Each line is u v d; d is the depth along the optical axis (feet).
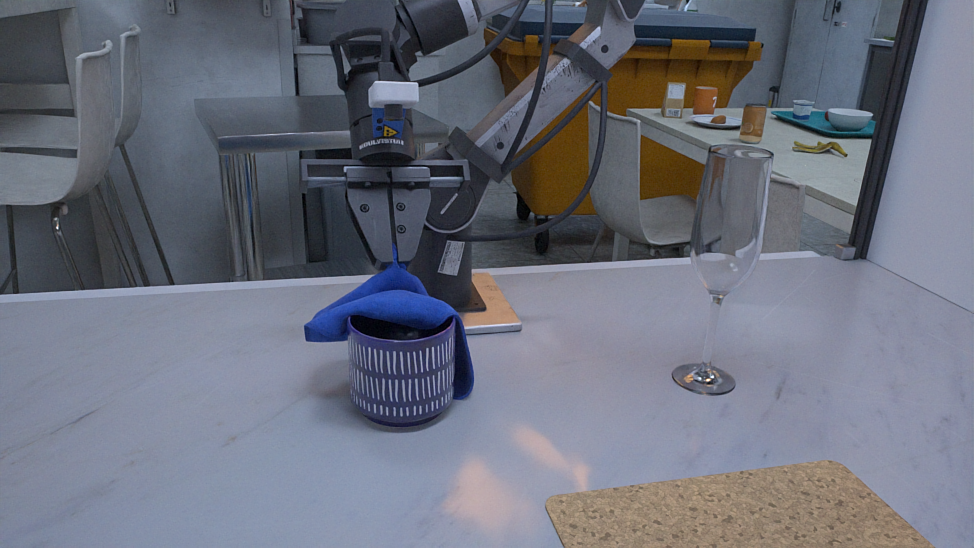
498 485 1.800
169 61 8.100
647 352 2.474
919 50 3.054
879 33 15.864
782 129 8.317
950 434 2.082
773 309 2.843
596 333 2.593
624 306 2.817
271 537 1.607
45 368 2.233
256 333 2.497
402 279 2.146
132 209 8.585
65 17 7.465
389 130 2.151
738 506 1.747
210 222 8.849
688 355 2.465
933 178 3.024
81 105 5.012
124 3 7.796
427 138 6.702
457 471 1.845
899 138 3.183
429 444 1.946
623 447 1.966
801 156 7.023
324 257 10.848
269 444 1.920
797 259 3.376
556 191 11.026
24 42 7.716
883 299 2.976
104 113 5.391
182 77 8.190
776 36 19.774
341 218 9.392
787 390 2.276
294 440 1.940
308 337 2.097
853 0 16.379
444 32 2.304
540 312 2.738
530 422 2.060
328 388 2.187
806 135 8.033
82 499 1.698
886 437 2.056
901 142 3.174
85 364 2.264
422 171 2.193
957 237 2.929
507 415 2.088
